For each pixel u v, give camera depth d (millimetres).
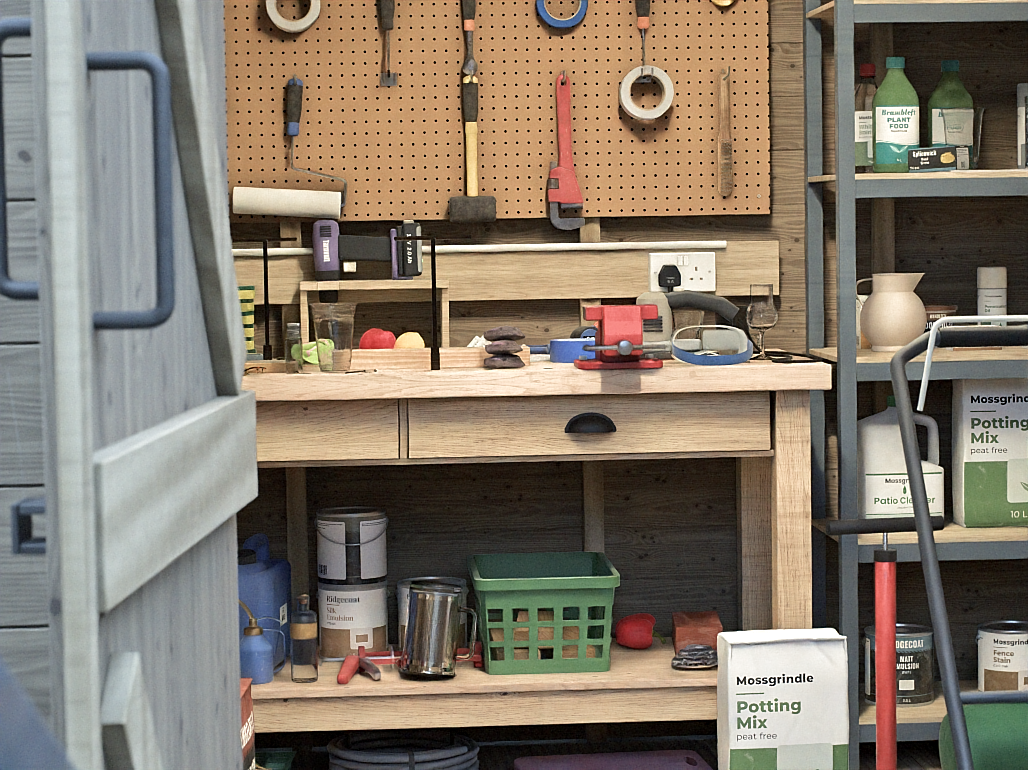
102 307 1558
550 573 5434
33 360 2076
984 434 5290
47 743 742
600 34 5435
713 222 5546
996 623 5434
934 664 5644
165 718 1752
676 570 5593
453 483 5548
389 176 5427
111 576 1477
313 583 5543
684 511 5585
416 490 5544
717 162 5470
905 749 5429
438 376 4862
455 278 5461
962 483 5302
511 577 5429
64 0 1401
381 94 5414
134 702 1551
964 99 5416
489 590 5040
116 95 1610
